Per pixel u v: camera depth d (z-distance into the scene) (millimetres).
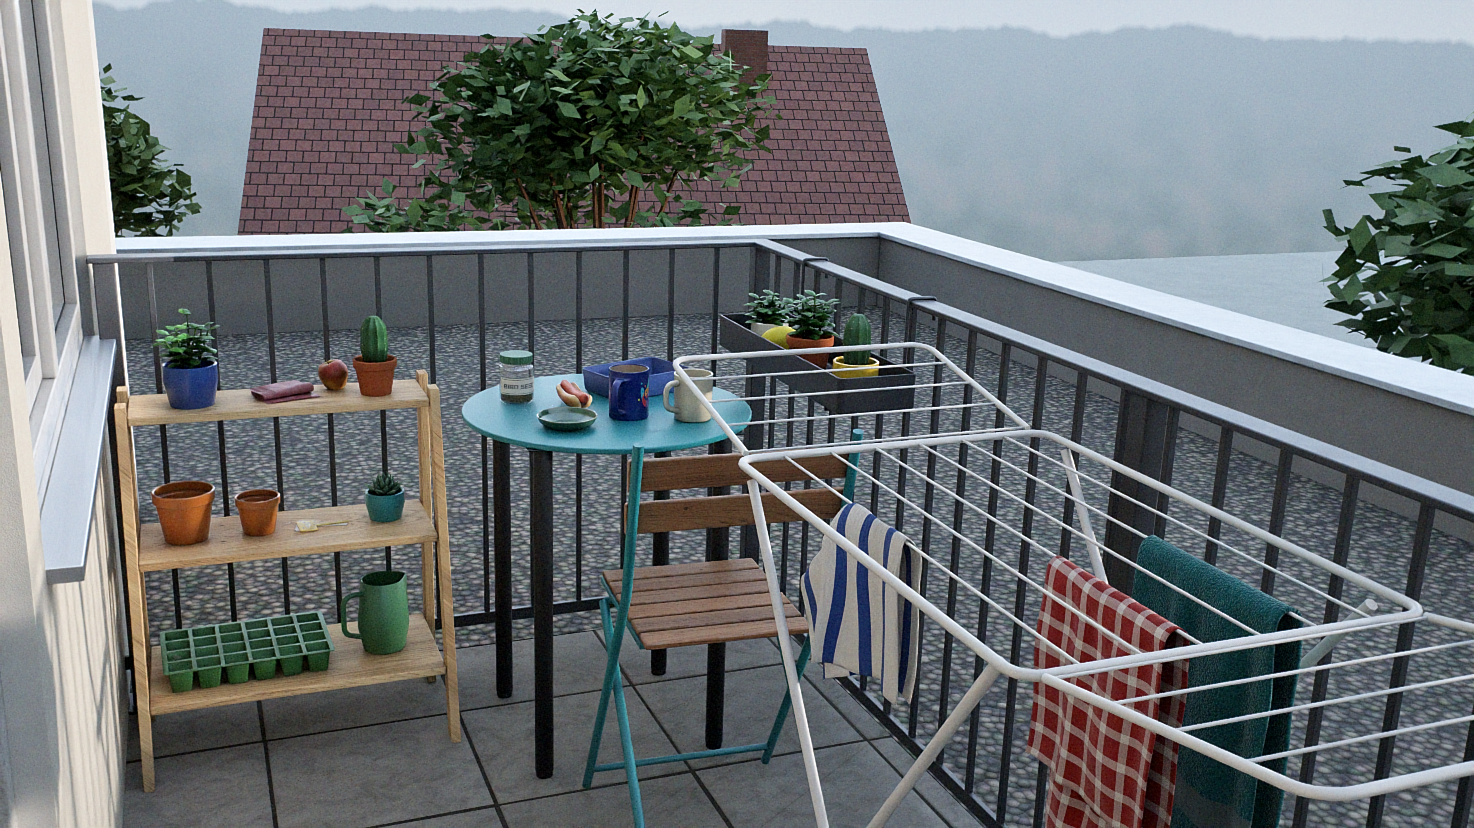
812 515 1704
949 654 2618
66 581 1667
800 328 2777
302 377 5930
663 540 3186
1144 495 2034
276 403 2815
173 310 6573
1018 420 2140
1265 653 1479
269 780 2784
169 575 3784
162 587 3703
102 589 2531
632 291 7398
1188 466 5068
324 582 3767
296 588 3722
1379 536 4398
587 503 4461
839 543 1627
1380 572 4093
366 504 2967
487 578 3288
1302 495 4779
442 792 2755
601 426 2726
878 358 2711
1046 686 1618
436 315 7041
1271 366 5104
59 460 2054
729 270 7574
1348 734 3114
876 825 1630
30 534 1537
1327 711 3218
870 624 1736
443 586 2917
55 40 2695
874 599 1727
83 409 2322
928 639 3527
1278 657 1505
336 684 2853
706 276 7533
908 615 1686
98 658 2329
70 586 1942
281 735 2955
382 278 6892
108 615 2633
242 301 6677
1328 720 3175
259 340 6589
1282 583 3981
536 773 2818
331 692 3151
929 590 3843
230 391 2895
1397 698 1635
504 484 3006
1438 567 4149
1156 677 1426
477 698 3142
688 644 2398
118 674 2792
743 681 3266
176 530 2786
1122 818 1496
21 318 2119
